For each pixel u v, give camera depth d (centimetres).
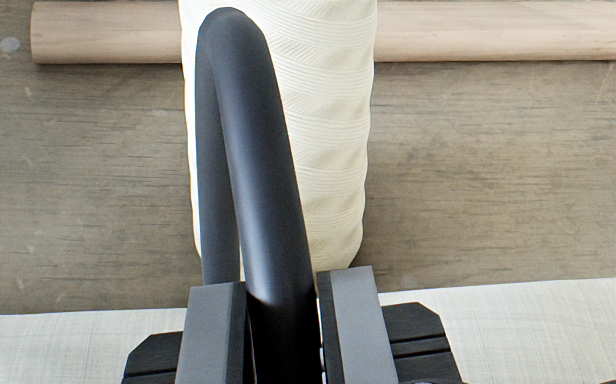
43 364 30.2
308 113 34.9
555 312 35.2
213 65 16.0
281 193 14.5
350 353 12.4
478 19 48.1
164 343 13.9
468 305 34.6
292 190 14.7
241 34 16.0
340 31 33.7
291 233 14.3
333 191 37.7
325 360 12.7
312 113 35.0
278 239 14.2
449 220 43.7
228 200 23.5
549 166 46.1
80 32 45.0
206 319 13.4
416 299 34.7
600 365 33.7
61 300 39.1
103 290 39.6
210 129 21.5
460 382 11.3
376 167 44.9
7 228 40.7
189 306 13.8
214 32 16.4
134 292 39.7
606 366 33.7
